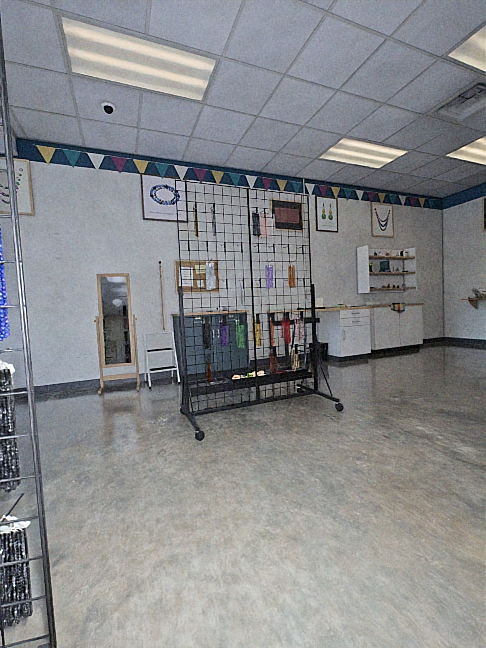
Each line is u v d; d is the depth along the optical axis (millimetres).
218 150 3951
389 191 5689
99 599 967
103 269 3857
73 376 3768
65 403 3182
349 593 947
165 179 4099
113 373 3944
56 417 2750
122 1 2009
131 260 3982
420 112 3366
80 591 999
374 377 3642
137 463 1833
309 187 4968
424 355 4916
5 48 2320
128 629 871
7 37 2231
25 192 3501
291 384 3505
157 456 1910
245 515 1327
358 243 5444
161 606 935
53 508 1440
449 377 3473
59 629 881
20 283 506
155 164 4029
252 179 4576
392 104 3206
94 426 2480
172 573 1050
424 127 3660
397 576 997
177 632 857
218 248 4436
